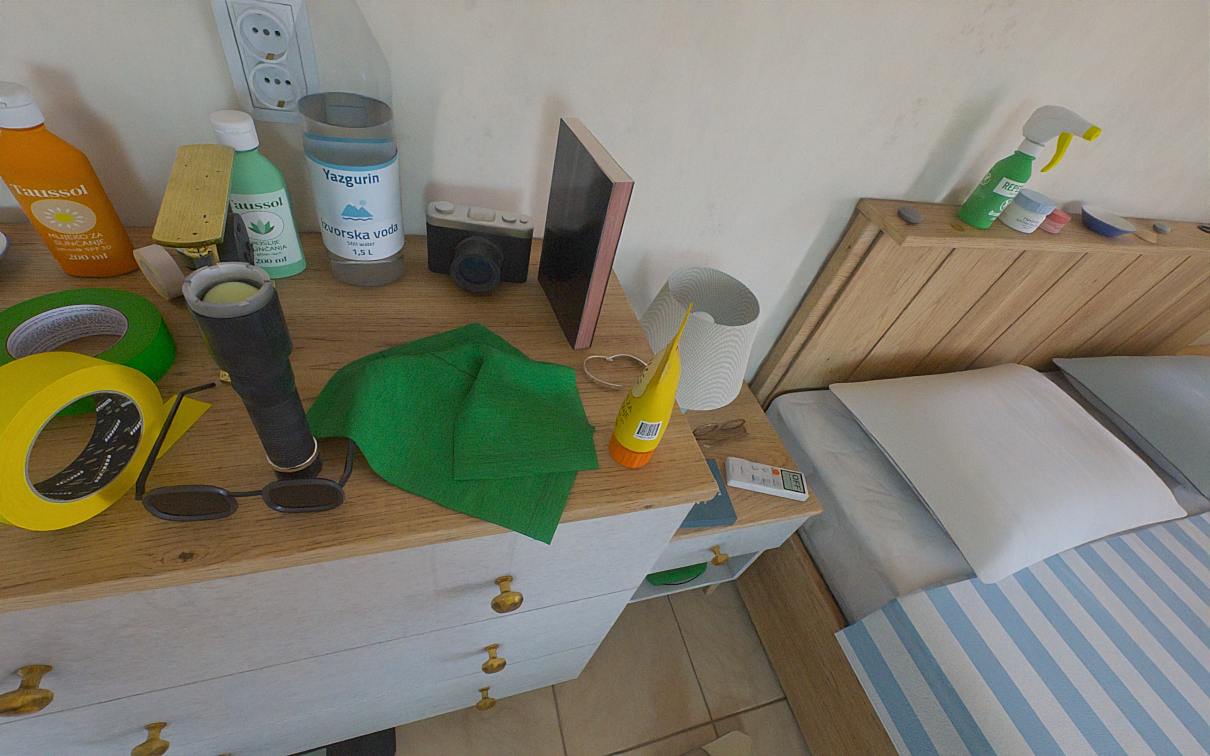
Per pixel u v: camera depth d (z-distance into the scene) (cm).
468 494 44.5
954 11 67.4
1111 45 78.0
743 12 60.6
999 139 85.9
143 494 35.3
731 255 89.1
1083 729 75.3
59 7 45.2
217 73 51.6
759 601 121.9
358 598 48.5
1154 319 143.1
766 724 114.2
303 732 78.4
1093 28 74.9
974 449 95.8
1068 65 78.6
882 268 94.1
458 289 63.6
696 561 99.2
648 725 109.3
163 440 38.8
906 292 101.6
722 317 87.4
